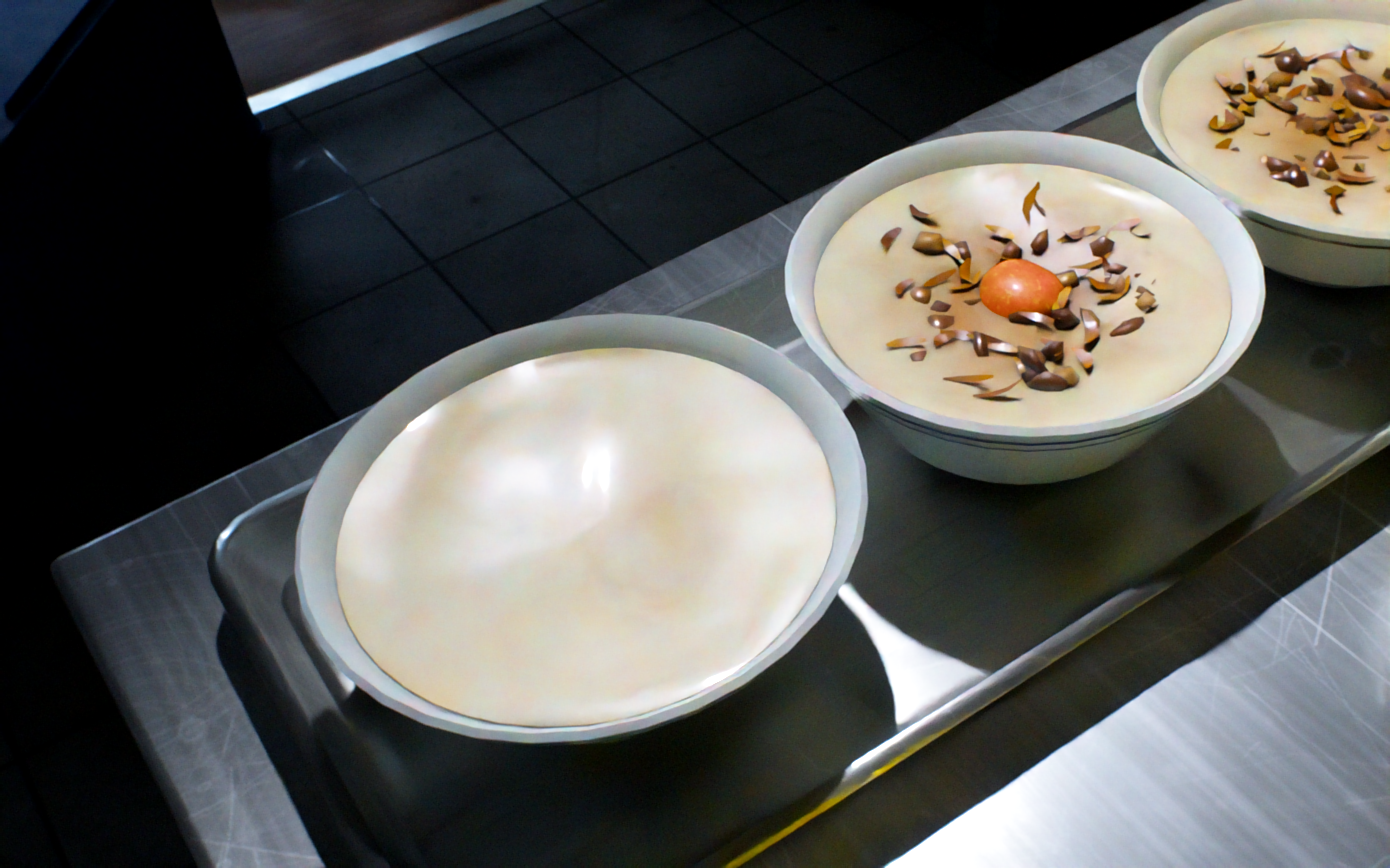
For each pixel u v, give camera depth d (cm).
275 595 38.2
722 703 35.9
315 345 170.0
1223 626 37.0
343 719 35.7
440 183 191.1
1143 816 33.4
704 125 198.0
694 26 215.8
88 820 127.9
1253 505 39.6
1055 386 36.4
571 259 179.2
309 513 33.7
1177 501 39.8
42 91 150.6
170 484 155.5
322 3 224.6
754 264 47.6
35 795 129.9
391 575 33.4
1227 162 42.9
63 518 152.7
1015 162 42.7
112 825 127.5
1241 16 47.6
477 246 181.7
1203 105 45.1
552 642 31.8
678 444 35.9
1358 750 34.4
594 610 32.6
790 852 33.1
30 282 150.7
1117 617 35.0
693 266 47.7
